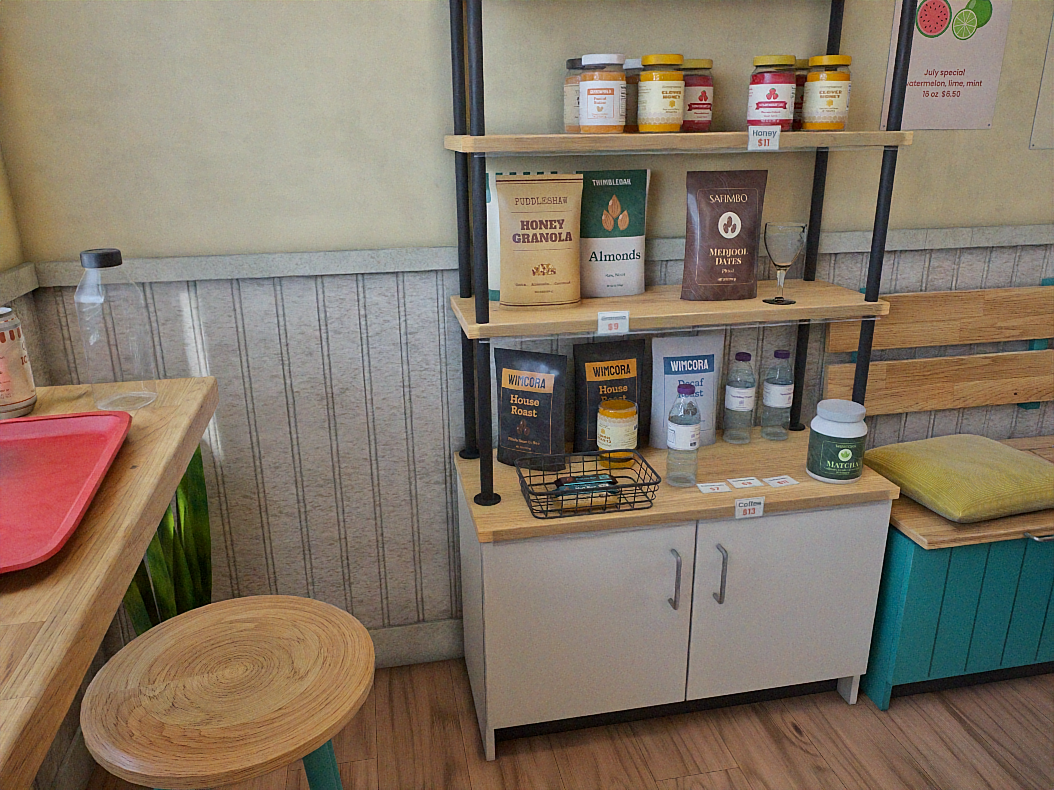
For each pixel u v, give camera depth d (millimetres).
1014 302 1955
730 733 1724
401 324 1700
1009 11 1741
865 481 1637
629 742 1702
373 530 1836
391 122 1569
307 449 1745
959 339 1946
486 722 1624
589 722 1739
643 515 1510
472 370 1721
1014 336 1974
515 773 1624
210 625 1041
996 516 1662
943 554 1655
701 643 1642
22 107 1441
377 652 1927
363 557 1852
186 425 910
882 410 1944
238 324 1634
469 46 1302
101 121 1472
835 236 1806
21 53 1415
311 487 1774
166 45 1454
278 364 1675
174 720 874
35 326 1546
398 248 1638
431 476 1822
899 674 1737
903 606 1681
